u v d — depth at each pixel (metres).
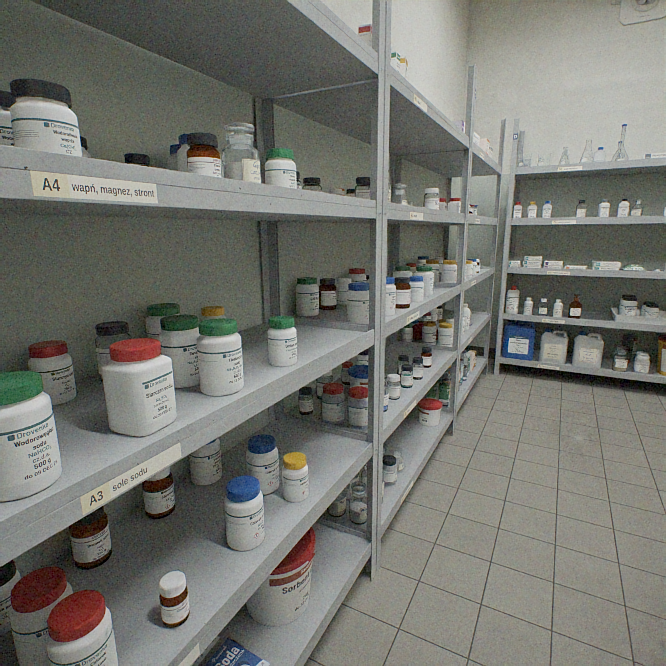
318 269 1.746
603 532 1.676
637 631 1.263
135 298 1.007
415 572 1.486
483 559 1.543
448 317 3.330
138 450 0.569
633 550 1.581
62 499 0.484
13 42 0.744
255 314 1.411
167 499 1.017
